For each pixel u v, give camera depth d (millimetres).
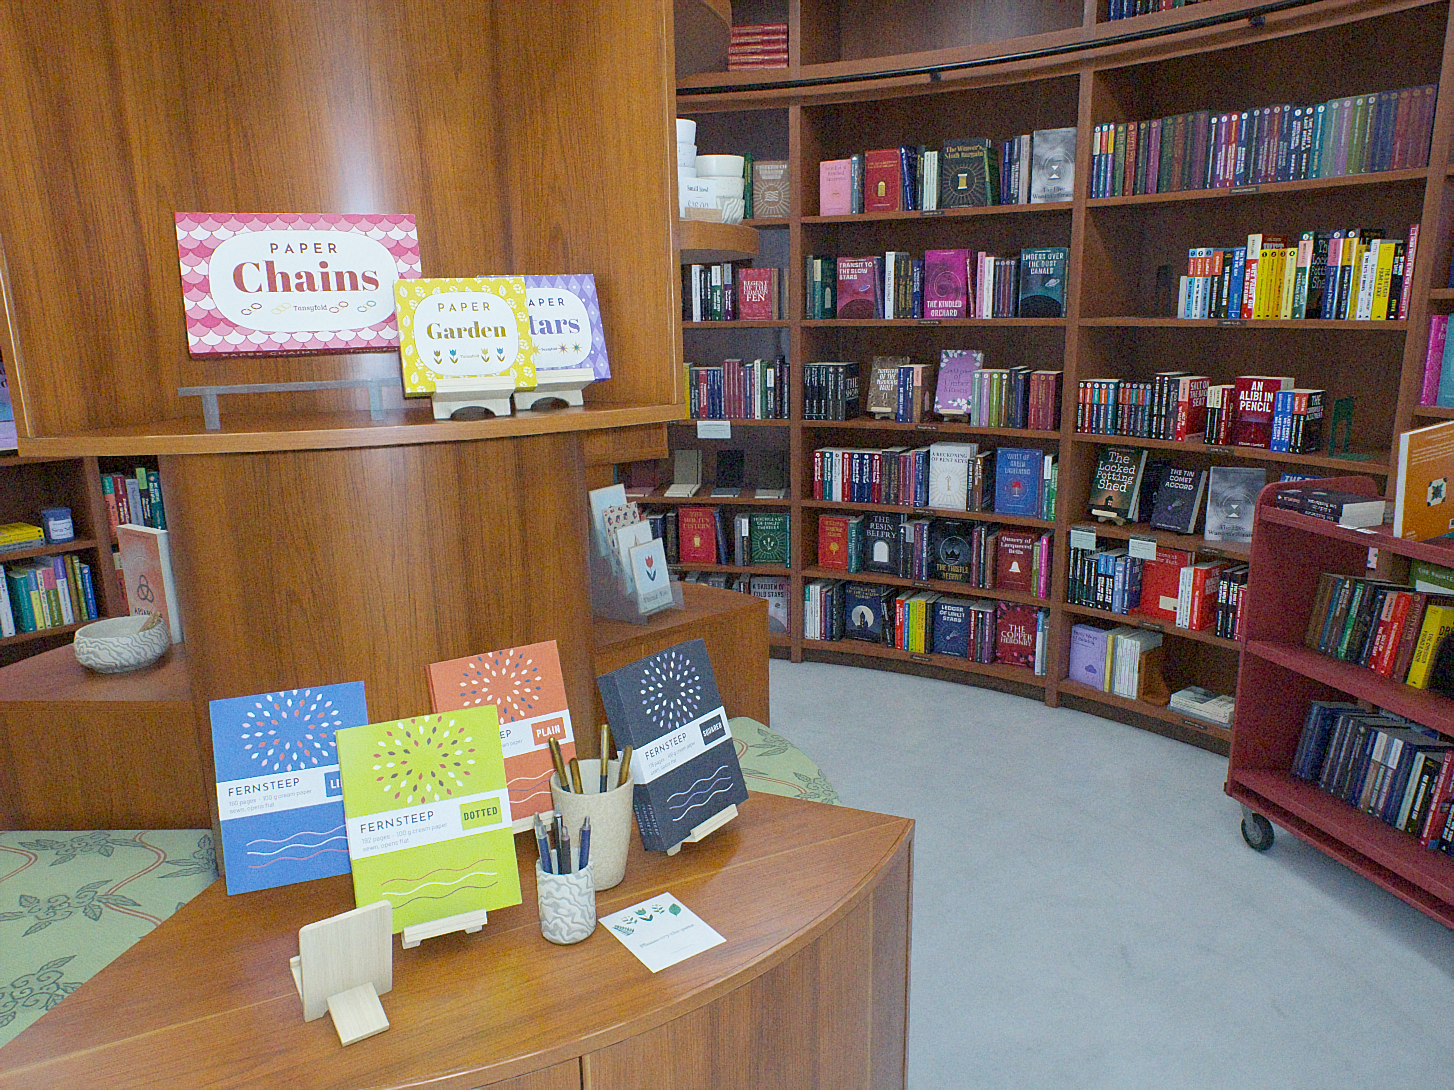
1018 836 2969
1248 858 2830
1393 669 2567
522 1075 1039
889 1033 1465
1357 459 2958
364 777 1183
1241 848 2881
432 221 1367
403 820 1193
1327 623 2775
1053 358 3946
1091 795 3199
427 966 1174
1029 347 3982
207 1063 1031
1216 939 2484
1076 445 3654
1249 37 3004
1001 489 3880
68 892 1638
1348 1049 2120
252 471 1399
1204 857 2840
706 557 4442
